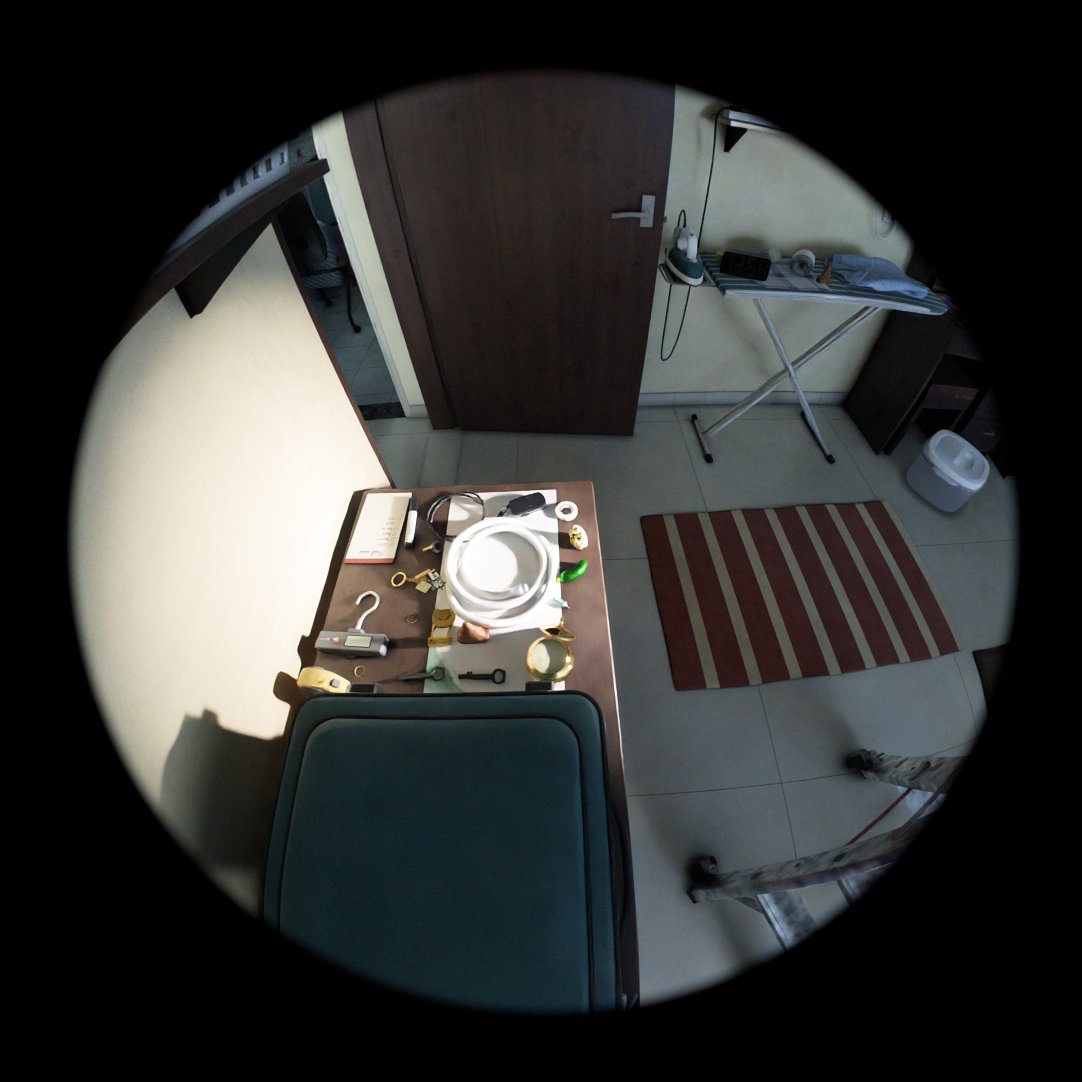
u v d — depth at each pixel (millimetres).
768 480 1870
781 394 2141
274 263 651
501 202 1284
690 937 957
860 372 2011
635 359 1725
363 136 1121
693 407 2191
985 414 1652
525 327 1660
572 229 1337
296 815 380
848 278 1302
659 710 1324
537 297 1552
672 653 1422
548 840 365
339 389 907
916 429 2051
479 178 1225
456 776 401
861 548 1623
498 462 2016
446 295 1575
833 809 1110
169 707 437
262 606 634
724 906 995
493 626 727
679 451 2002
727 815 1134
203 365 511
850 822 1081
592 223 1314
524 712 444
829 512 1737
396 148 1151
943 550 1603
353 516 966
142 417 415
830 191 1319
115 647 370
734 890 847
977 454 1629
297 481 746
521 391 1920
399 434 2177
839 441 2006
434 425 2157
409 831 373
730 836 1100
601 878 351
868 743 1208
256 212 302
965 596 1470
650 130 1060
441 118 1073
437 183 1244
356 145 1143
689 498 1829
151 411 428
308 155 2948
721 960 907
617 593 1576
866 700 1287
